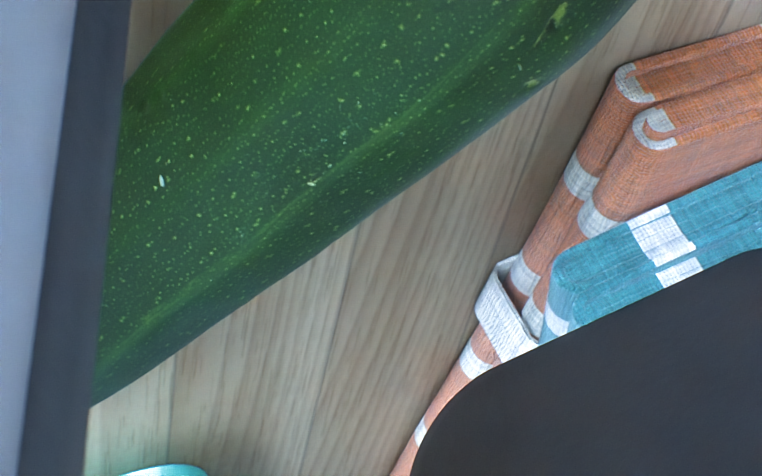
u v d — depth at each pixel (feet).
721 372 0.270
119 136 1.057
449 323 1.722
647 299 0.285
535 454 0.283
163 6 1.095
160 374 1.521
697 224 1.474
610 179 1.460
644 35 1.416
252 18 0.990
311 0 0.964
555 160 1.531
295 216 1.037
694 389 0.271
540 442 0.284
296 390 1.686
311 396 1.715
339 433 1.830
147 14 1.094
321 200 1.030
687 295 0.281
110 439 1.584
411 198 1.465
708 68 1.465
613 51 1.414
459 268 1.626
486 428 0.292
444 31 0.947
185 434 1.651
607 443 0.276
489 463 0.288
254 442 1.744
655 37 1.428
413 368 1.776
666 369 0.276
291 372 1.645
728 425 0.264
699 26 1.447
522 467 0.284
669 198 1.489
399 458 1.953
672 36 1.440
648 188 1.454
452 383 1.800
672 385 0.274
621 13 0.982
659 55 1.450
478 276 1.661
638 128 1.419
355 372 1.716
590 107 1.478
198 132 1.021
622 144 1.437
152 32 1.112
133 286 1.080
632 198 1.461
